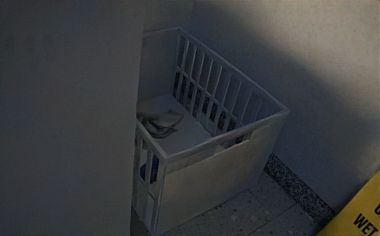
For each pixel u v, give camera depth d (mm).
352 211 710
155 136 1046
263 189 986
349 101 733
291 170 956
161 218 749
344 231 732
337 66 736
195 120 1171
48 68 309
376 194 656
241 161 810
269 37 891
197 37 1168
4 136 323
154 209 726
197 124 1155
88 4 293
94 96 366
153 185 911
